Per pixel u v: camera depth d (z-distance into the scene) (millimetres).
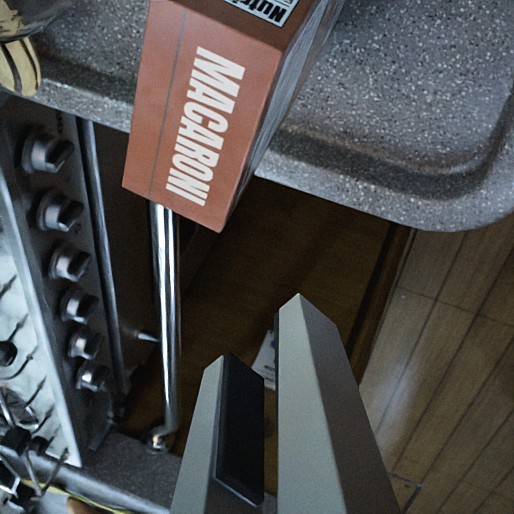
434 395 2435
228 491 125
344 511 92
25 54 527
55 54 600
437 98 501
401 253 1667
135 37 560
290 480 105
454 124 511
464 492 2835
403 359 2353
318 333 136
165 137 341
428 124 519
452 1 448
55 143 738
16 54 532
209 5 288
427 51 478
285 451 111
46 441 988
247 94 304
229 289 1561
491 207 513
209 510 118
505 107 487
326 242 1660
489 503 2826
